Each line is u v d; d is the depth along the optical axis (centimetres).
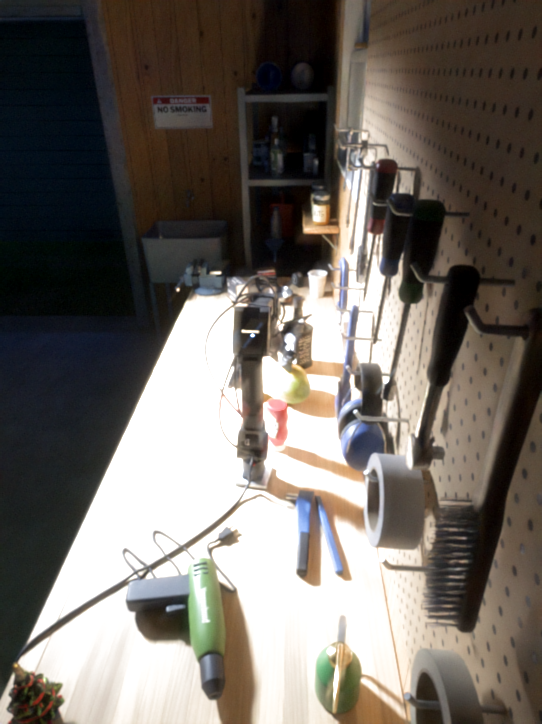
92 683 89.1
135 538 116.2
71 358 371.0
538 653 34.1
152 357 370.4
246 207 259.8
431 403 43.0
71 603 102.4
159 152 351.0
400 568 50.3
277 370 159.9
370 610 99.9
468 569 34.7
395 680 88.6
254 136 327.5
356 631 96.3
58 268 541.3
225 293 243.1
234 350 116.4
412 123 70.5
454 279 37.0
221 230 372.6
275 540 115.0
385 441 82.5
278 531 117.2
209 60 321.8
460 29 50.6
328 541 112.8
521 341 26.6
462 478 49.1
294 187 359.7
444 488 54.9
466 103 48.6
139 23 313.3
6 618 195.1
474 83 46.5
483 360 43.8
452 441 52.2
